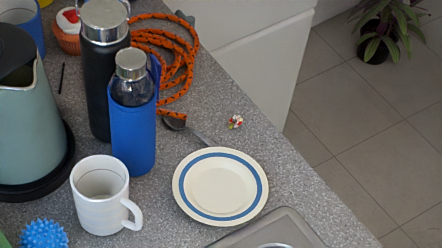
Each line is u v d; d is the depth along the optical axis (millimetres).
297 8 1685
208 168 1029
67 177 1011
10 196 972
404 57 2493
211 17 1523
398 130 2304
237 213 978
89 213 912
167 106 1102
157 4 1231
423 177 2202
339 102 2359
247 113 1102
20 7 1107
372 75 2436
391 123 2319
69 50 1138
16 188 975
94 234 962
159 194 1009
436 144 2279
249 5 1567
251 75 1802
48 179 991
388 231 2085
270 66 1821
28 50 847
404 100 2379
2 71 828
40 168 960
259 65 1786
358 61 2470
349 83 2410
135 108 884
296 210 1006
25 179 962
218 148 1036
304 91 2379
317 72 2431
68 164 1003
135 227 930
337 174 2192
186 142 1064
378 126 2309
